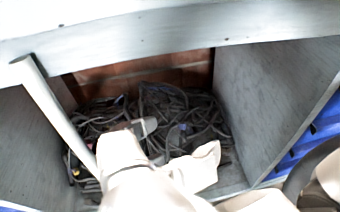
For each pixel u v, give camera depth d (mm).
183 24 166
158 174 106
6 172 428
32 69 151
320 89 311
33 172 523
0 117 440
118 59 181
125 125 203
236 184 747
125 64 999
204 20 167
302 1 164
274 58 439
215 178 155
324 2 169
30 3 109
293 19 179
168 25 165
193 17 163
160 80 1132
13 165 453
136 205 74
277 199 170
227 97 845
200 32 176
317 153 294
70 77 982
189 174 141
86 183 704
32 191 500
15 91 509
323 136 480
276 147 499
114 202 84
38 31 124
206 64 1103
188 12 158
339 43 256
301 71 353
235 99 754
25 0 107
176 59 1039
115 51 174
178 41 179
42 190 544
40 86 161
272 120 502
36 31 123
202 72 1144
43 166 578
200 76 1165
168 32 170
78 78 999
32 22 118
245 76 625
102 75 1021
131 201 78
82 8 120
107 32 158
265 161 575
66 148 698
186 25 168
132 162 123
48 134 648
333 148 258
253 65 554
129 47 174
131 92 1160
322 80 302
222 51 792
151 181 94
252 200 180
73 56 167
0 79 166
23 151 500
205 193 734
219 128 952
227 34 182
